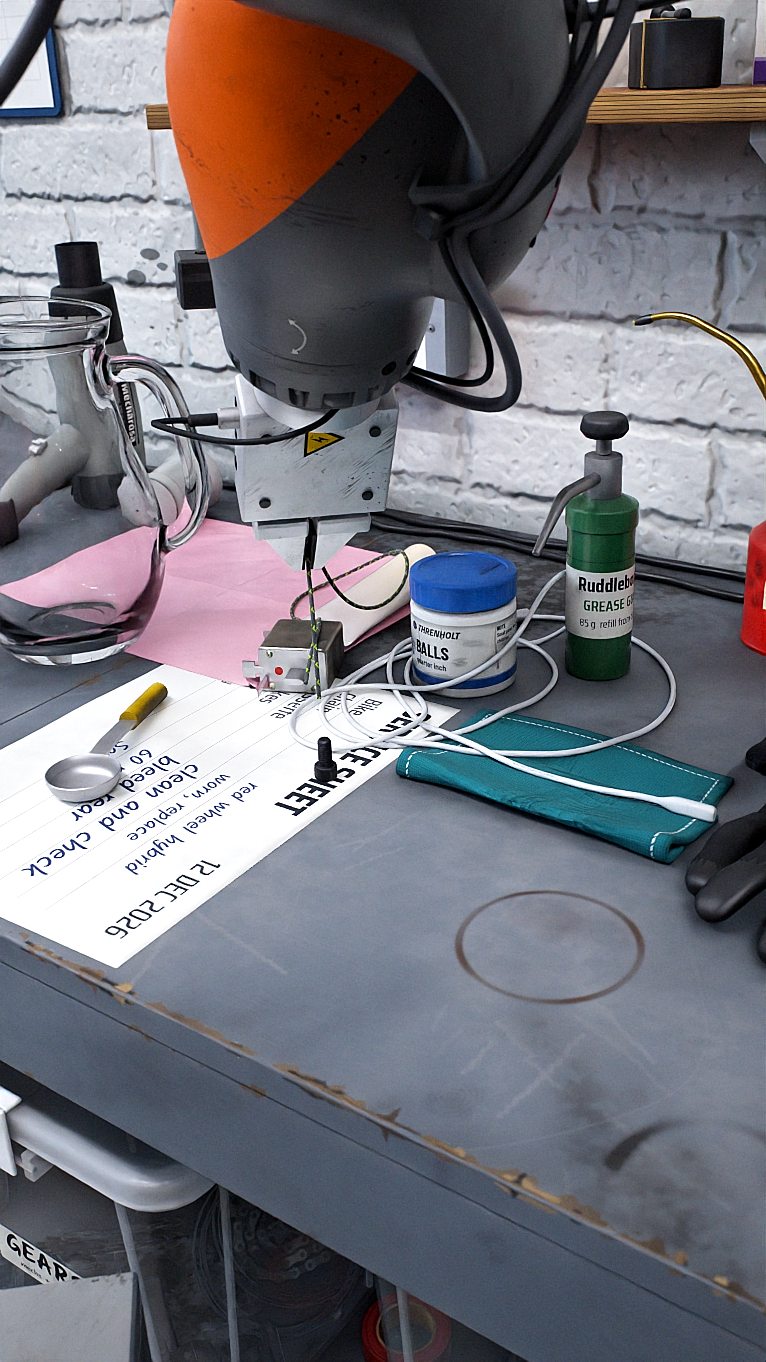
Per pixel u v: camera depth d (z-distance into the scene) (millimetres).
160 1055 574
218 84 496
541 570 1023
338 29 417
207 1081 559
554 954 585
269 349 594
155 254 1239
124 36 1169
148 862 665
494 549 1072
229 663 884
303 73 485
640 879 635
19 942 610
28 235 1335
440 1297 517
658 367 988
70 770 744
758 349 938
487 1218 482
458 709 809
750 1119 490
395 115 493
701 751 749
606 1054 525
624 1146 480
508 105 460
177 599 995
